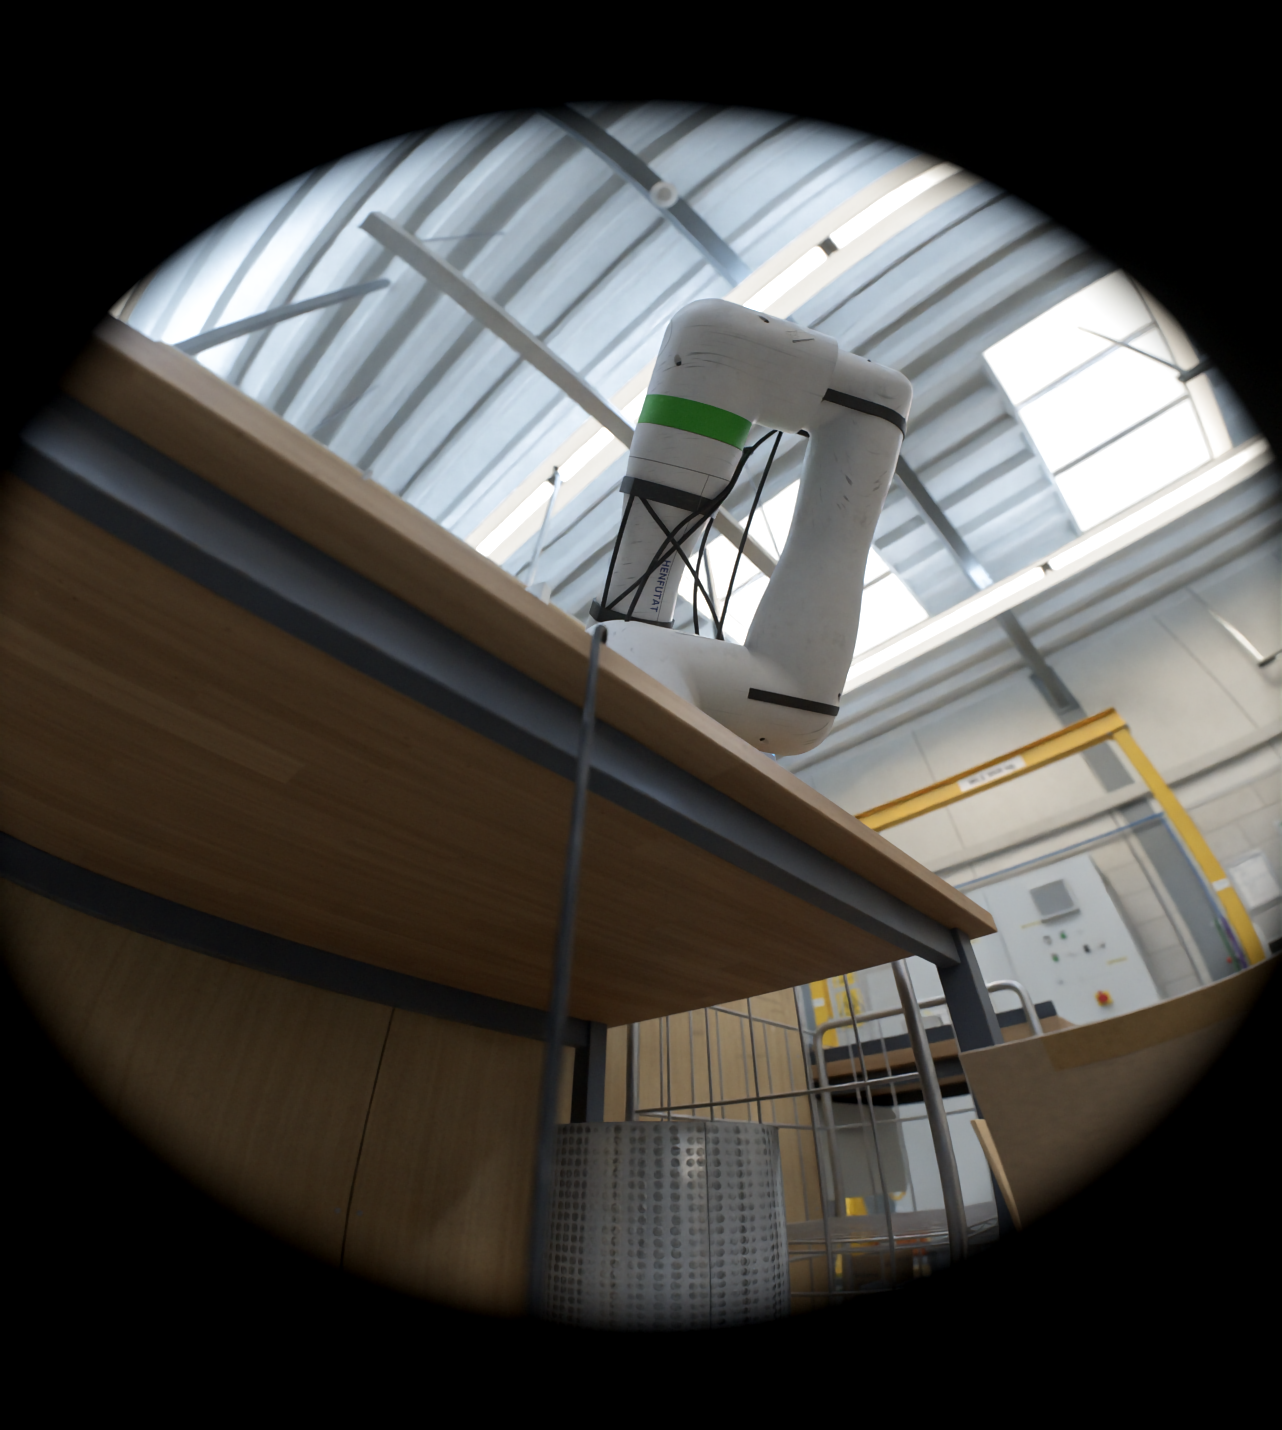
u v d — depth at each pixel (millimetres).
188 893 662
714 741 433
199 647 363
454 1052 911
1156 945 2944
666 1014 996
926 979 3212
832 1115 1352
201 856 585
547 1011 986
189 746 442
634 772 405
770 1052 1453
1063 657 4348
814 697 644
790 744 664
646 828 524
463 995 897
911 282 2569
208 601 335
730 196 2310
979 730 4549
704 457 626
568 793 483
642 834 532
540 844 547
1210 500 3245
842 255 1993
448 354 2887
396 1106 800
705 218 2396
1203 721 3380
